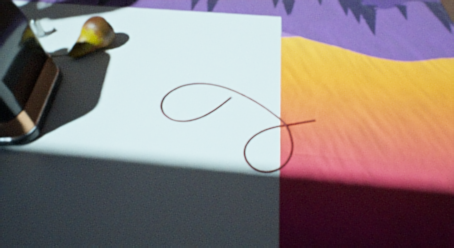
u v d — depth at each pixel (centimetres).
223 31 75.5
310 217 46.5
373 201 48.0
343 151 53.8
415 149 54.0
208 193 49.0
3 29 48.4
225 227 45.6
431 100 61.1
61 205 47.9
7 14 49.8
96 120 58.4
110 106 60.5
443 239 44.4
